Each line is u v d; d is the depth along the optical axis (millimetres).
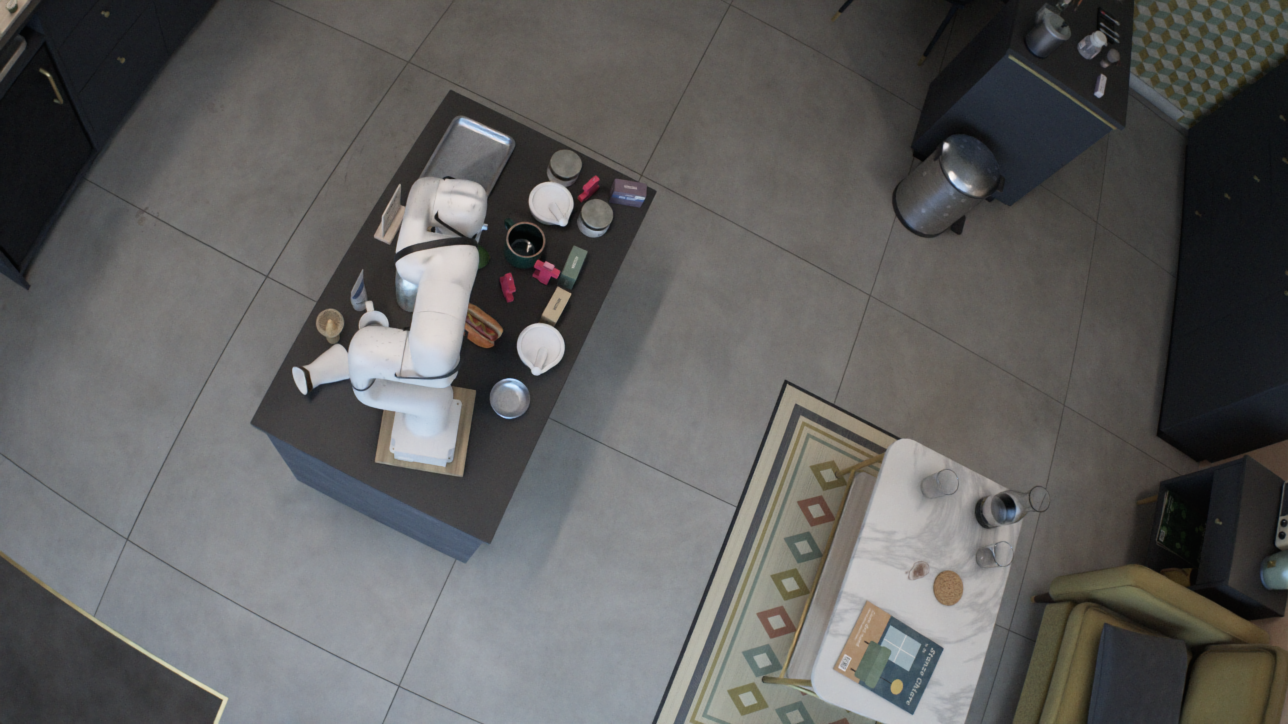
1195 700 2473
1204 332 3260
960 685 2382
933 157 3049
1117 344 3459
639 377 2830
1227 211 3389
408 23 2958
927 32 3648
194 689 2181
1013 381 3242
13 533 2121
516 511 2603
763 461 2862
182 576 2265
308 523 2419
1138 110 3957
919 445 2557
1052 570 3065
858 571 2393
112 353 2368
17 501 2151
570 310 1969
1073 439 3253
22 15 1663
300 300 2589
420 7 2989
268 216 2629
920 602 2419
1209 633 2539
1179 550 3035
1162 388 3474
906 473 2519
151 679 2148
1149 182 3819
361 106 2821
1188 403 3187
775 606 2736
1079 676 2506
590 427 2739
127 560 2225
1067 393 3305
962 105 3031
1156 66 3808
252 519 2374
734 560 2742
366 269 1863
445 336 1277
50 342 2309
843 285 3141
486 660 2455
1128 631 2458
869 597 2381
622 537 2670
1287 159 3071
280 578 2352
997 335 3280
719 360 2924
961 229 3317
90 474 2253
